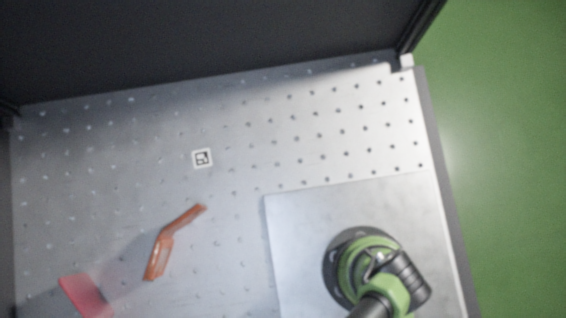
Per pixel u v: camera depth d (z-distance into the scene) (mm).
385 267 583
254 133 959
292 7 740
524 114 1685
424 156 937
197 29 765
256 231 920
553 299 1561
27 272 933
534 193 1630
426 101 962
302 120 961
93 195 951
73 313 903
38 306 908
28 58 778
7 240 914
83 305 811
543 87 1702
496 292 1572
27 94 931
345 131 953
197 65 914
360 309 528
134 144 964
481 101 1701
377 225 901
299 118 962
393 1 773
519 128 1676
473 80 1717
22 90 908
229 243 918
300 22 797
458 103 1702
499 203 1628
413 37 869
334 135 952
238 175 943
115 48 789
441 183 928
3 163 940
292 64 985
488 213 1623
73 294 808
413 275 586
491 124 1683
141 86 980
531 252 1592
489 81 1714
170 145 961
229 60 913
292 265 892
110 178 952
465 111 1696
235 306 894
